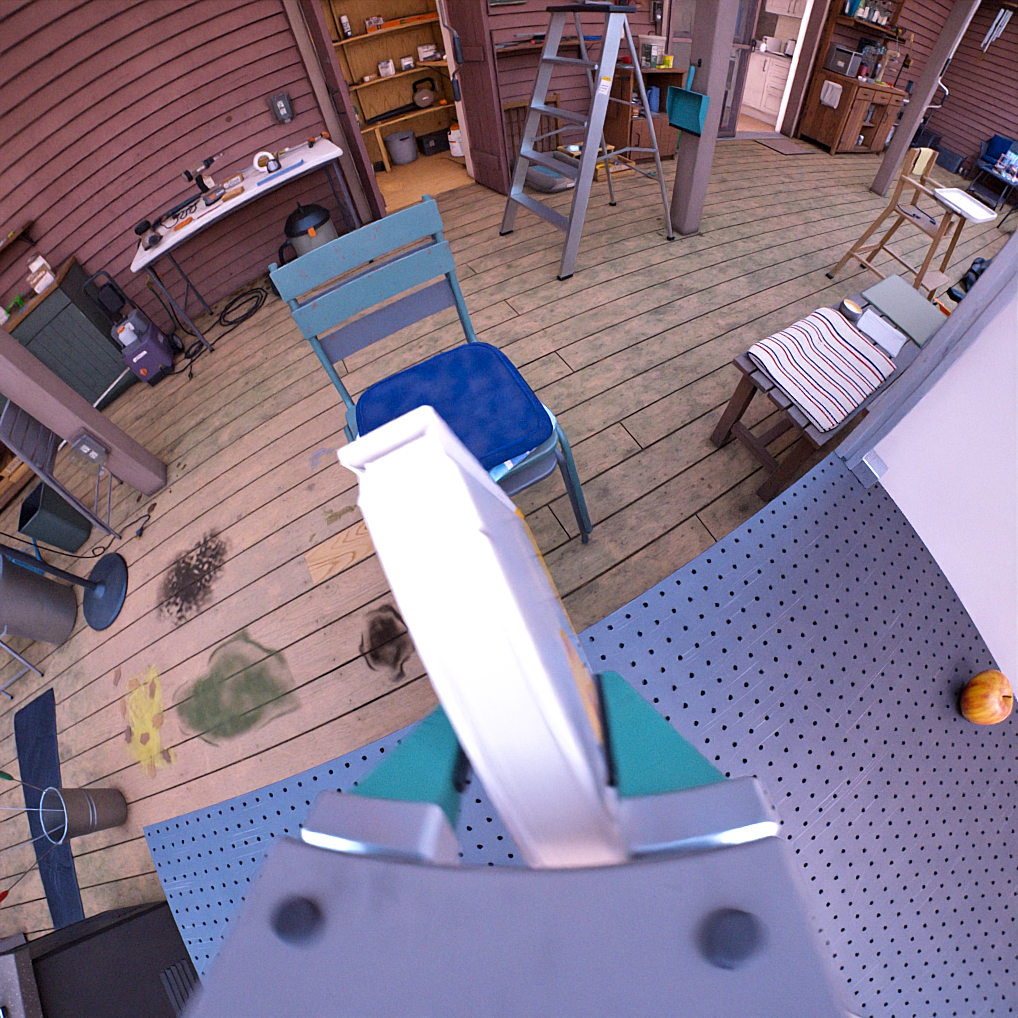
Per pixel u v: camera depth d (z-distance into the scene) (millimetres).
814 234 2006
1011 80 1810
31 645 1332
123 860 882
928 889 232
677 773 58
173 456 1703
